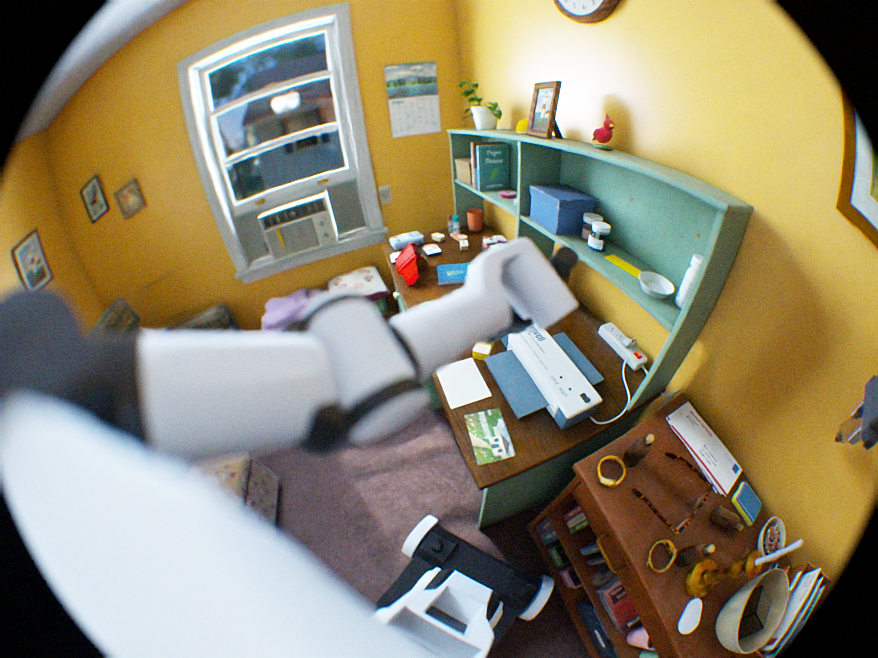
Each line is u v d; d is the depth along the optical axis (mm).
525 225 920
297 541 1008
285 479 1258
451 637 246
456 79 1206
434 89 1207
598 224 632
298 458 1357
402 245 1361
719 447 430
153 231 1082
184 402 113
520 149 740
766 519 246
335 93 1122
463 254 1274
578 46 499
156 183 934
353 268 1783
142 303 1281
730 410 443
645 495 419
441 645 244
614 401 643
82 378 51
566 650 557
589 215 689
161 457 97
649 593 267
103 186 704
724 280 395
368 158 1367
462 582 451
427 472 1286
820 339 187
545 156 772
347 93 1098
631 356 706
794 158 147
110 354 81
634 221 609
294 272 1653
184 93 703
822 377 181
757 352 359
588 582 553
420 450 1379
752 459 360
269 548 68
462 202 1441
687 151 397
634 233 624
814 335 203
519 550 958
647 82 389
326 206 1406
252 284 1588
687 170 421
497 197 1049
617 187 620
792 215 205
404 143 1387
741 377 409
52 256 510
